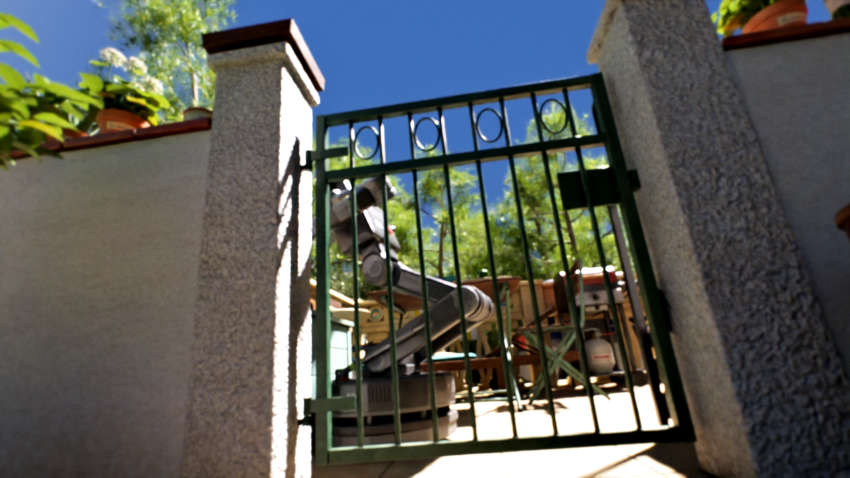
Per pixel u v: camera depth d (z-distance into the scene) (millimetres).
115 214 1019
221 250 937
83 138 1083
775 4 987
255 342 862
